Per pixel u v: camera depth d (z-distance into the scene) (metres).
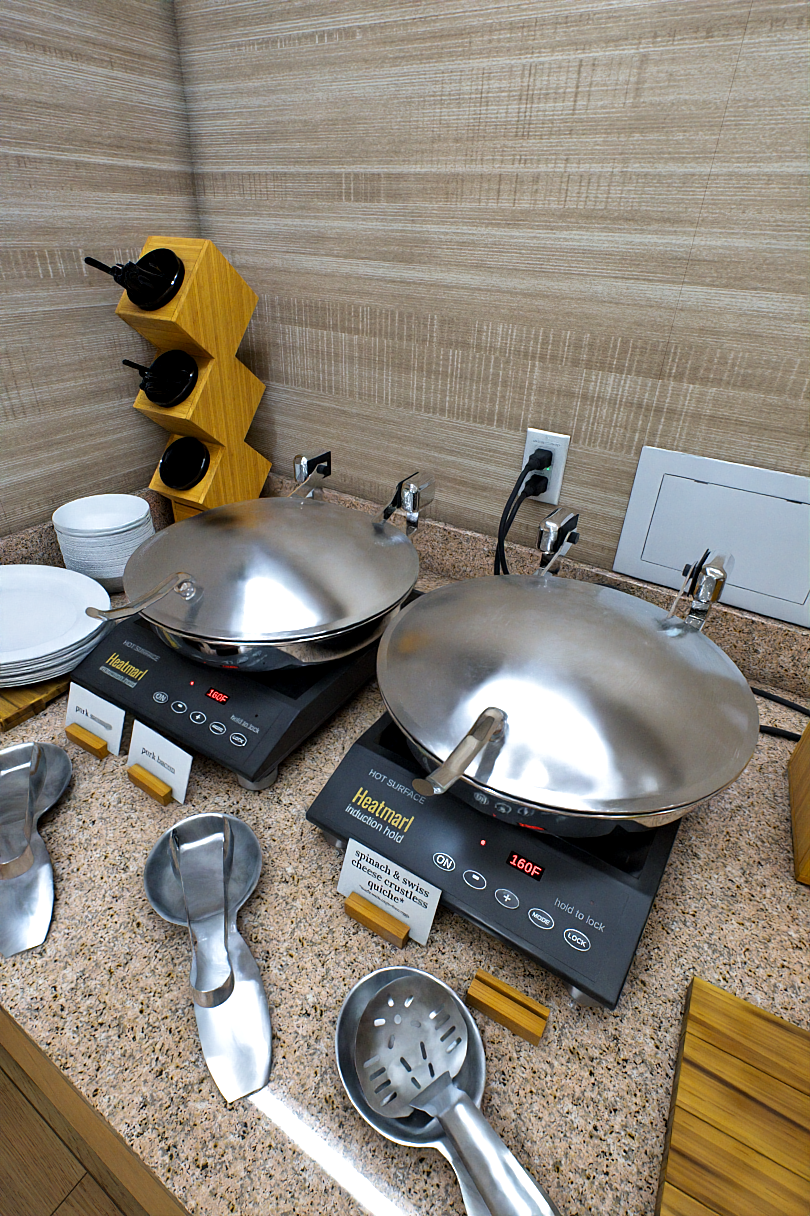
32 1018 0.512
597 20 0.717
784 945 0.587
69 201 0.958
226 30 0.966
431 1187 0.431
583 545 1.012
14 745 0.741
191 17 0.988
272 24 0.923
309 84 0.931
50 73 0.885
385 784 0.647
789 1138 0.446
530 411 0.963
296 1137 0.452
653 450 0.883
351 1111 0.466
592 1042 0.512
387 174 0.926
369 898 0.593
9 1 0.821
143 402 1.087
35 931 0.567
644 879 0.553
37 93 0.879
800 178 0.681
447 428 1.056
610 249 0.810
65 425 1.063
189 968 0.550
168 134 1.054
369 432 1.150
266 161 1.025
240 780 0.720
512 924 0.544
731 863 0.662
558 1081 0.488
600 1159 0.448
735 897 0.628
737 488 0.845
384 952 0.568
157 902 0.585
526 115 0.796
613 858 0.569
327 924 0.589
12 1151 1.137
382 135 0.905
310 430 1.226
